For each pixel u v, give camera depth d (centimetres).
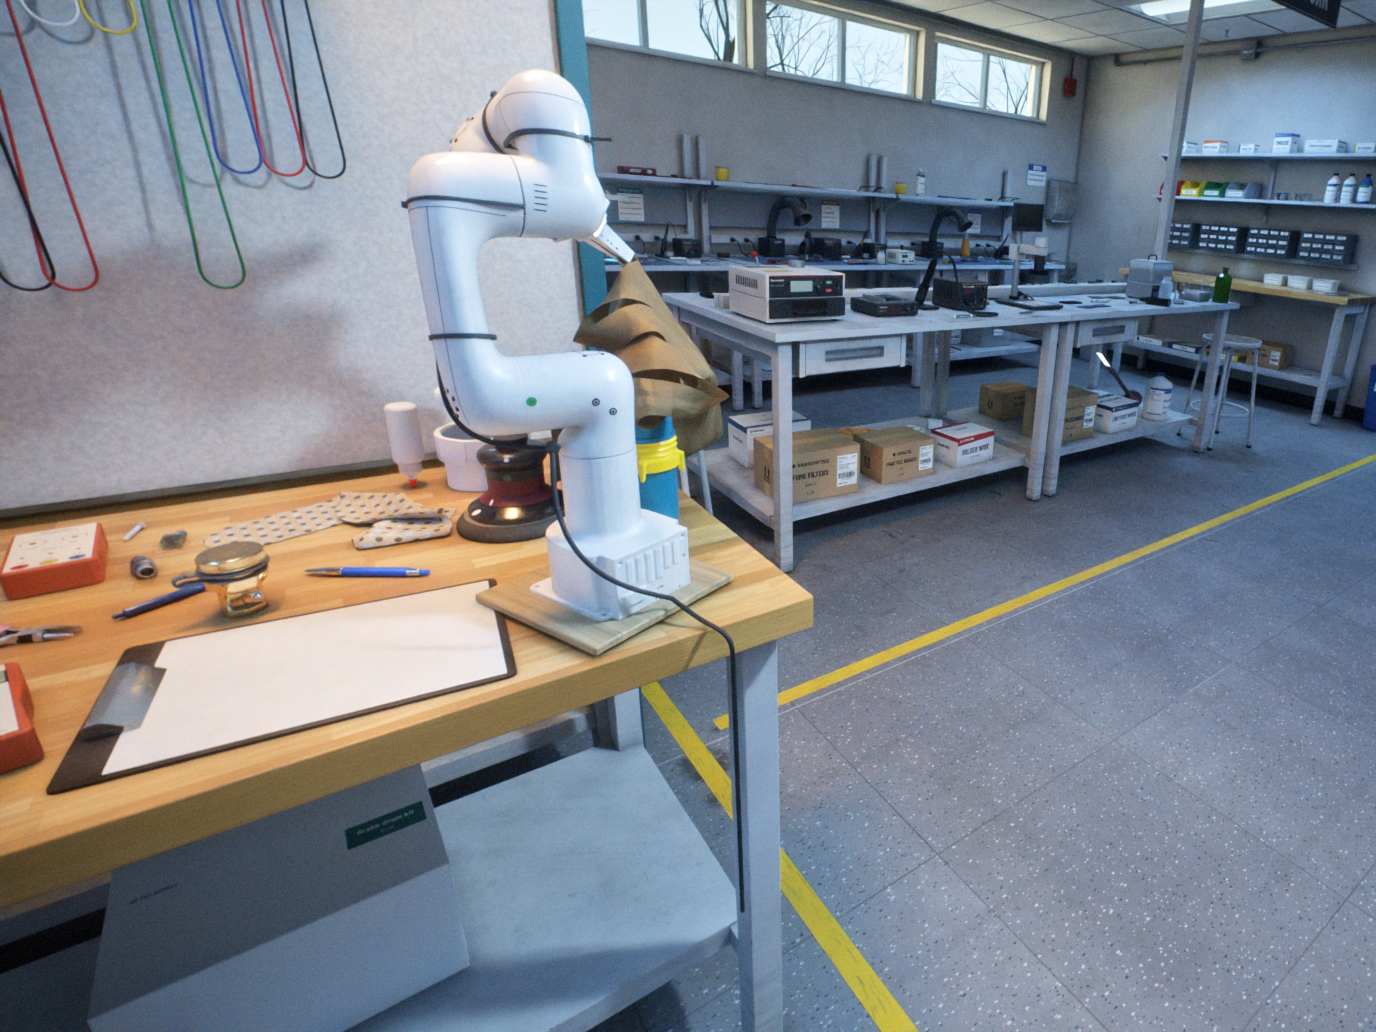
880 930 144.5
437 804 165.9
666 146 467.7
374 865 103.2
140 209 97.1
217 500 108.1
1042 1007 132.6
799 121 519.1
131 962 88.8
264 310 107.6
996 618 256.5
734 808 105.9
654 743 188.5
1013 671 227.9
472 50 114.5
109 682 67.7
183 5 94.6
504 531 101.5
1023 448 375.1
